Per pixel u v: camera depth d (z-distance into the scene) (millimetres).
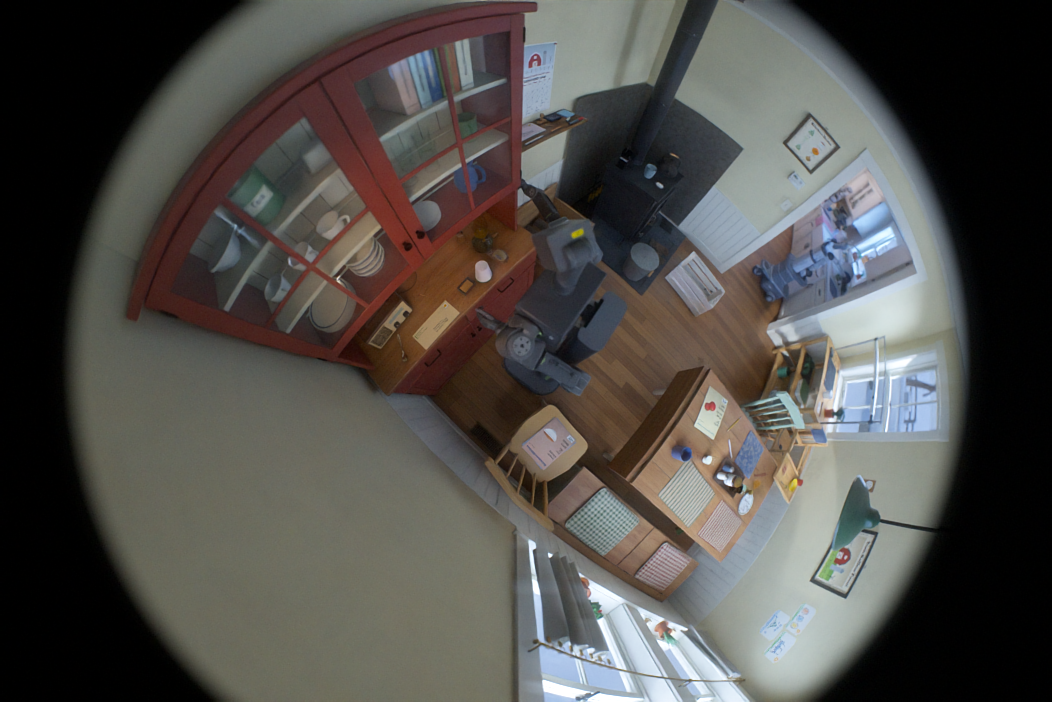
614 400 1985
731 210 1551
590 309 796
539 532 1274
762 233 1426
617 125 1446
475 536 800
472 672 246
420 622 314
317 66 123
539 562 777
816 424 1003
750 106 638
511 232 1263
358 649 172
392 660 190
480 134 553
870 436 553
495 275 1223
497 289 1326
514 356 726
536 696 217
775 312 2140
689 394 1280
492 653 324
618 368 2024
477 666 268
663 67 641
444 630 328
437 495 869
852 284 1164
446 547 626
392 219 593
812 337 1502
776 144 715
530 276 1603
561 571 794
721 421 1221
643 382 2008
